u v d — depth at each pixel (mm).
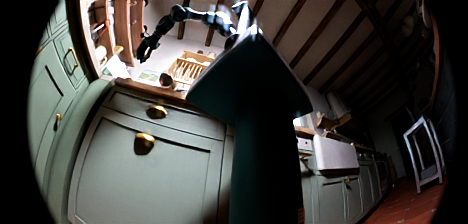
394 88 2255
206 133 574
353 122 2005
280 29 1828
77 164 213
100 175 272
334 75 2428
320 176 685
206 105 396
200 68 1416
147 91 542
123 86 503
